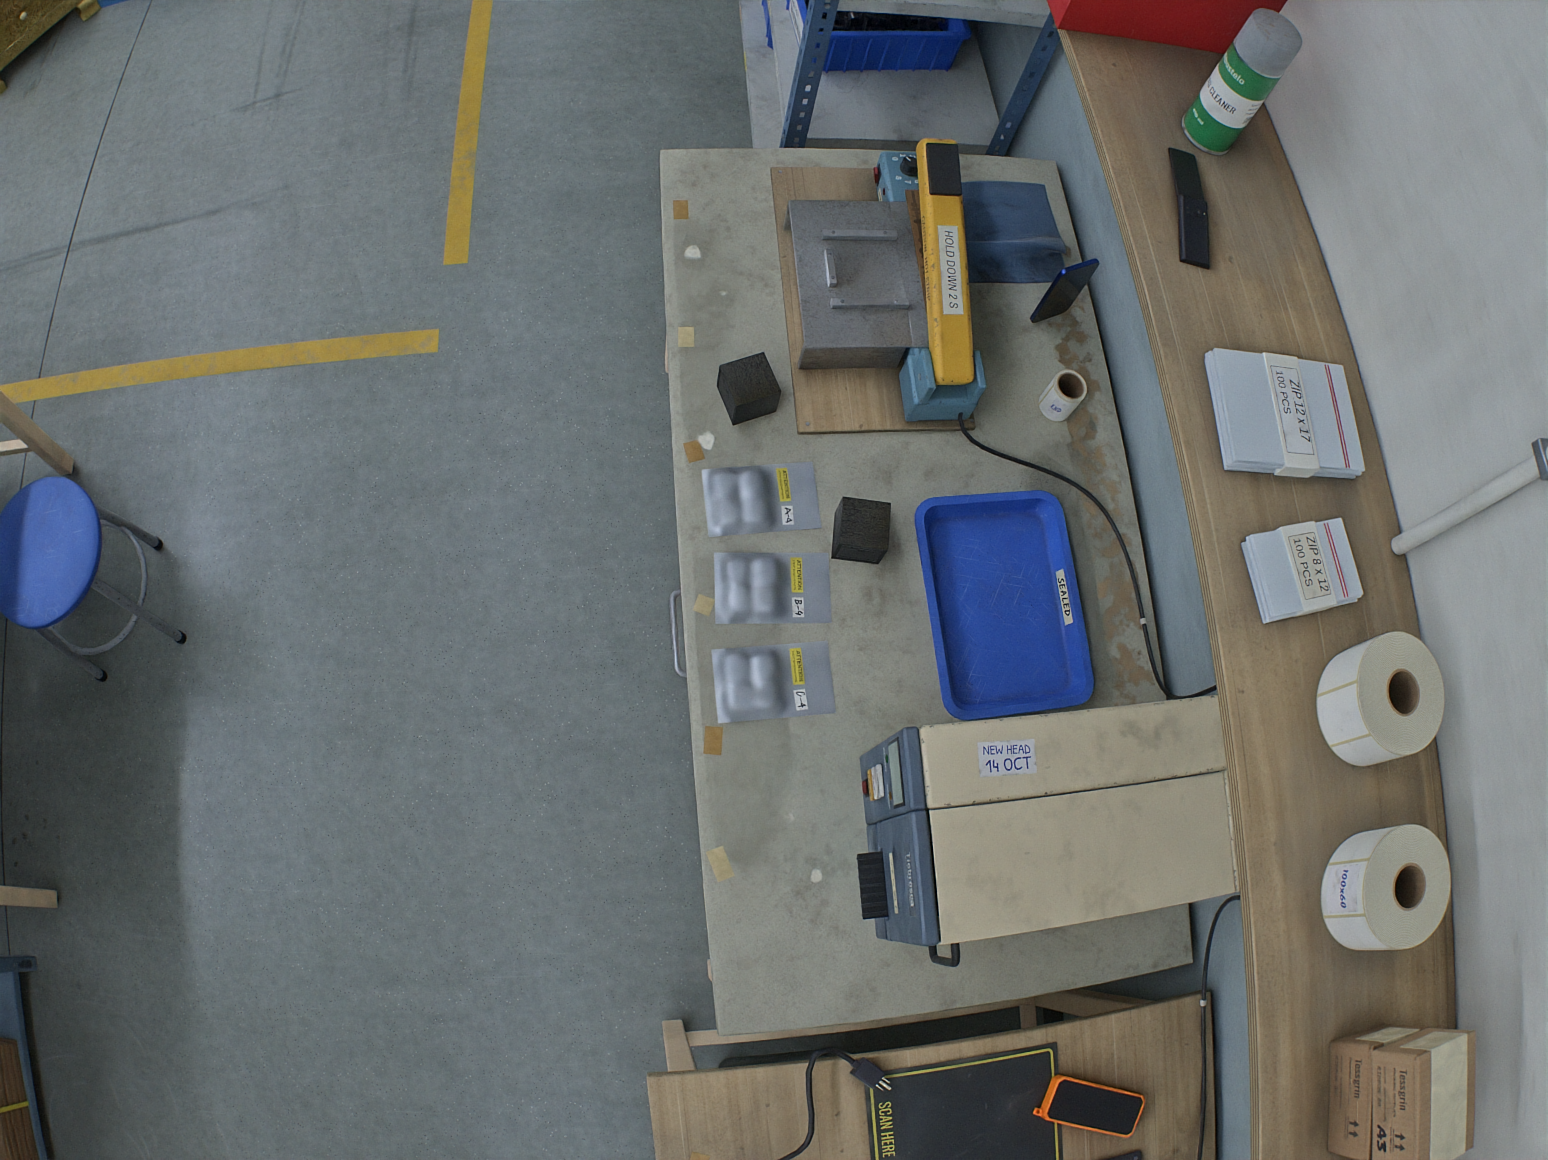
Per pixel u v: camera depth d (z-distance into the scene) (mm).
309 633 2177
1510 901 823
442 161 2533
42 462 2189
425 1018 1990
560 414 2379
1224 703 947
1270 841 908
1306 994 870
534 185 2539
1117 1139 1328
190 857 2006
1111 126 1114
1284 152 1157
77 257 2347
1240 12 1103
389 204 2482
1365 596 990
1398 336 994
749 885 1427
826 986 1400
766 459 1597
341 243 2438
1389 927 821
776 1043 2066
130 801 2016
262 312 2364
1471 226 844
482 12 2691
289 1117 1879
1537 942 774
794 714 1498
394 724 2150
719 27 2754
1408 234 948
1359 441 1013
